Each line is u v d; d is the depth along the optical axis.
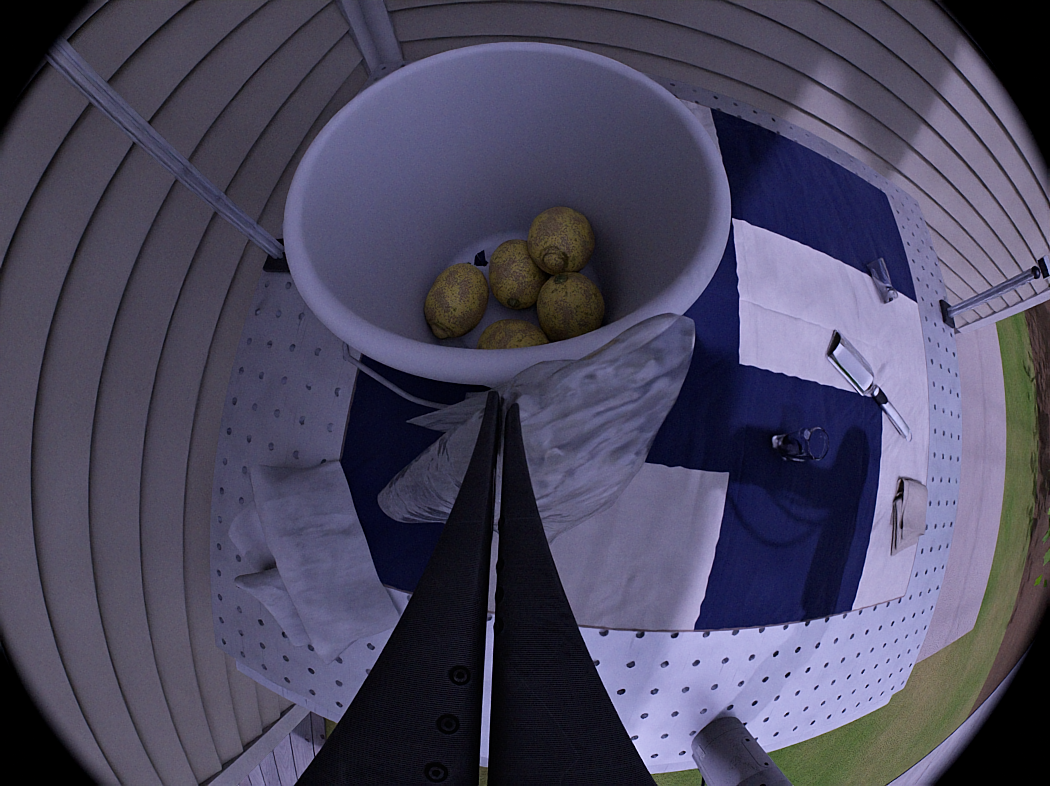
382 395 0.449
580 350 0.161
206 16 0.199
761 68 0.503
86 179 0.169
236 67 0.325
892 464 0.386
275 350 0.471
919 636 0.301
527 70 0.231
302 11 0.371
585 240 0.348
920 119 0.324
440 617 0.057
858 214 0.469
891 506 0.373
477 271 0.405
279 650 0.391
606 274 0.415
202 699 0.388
